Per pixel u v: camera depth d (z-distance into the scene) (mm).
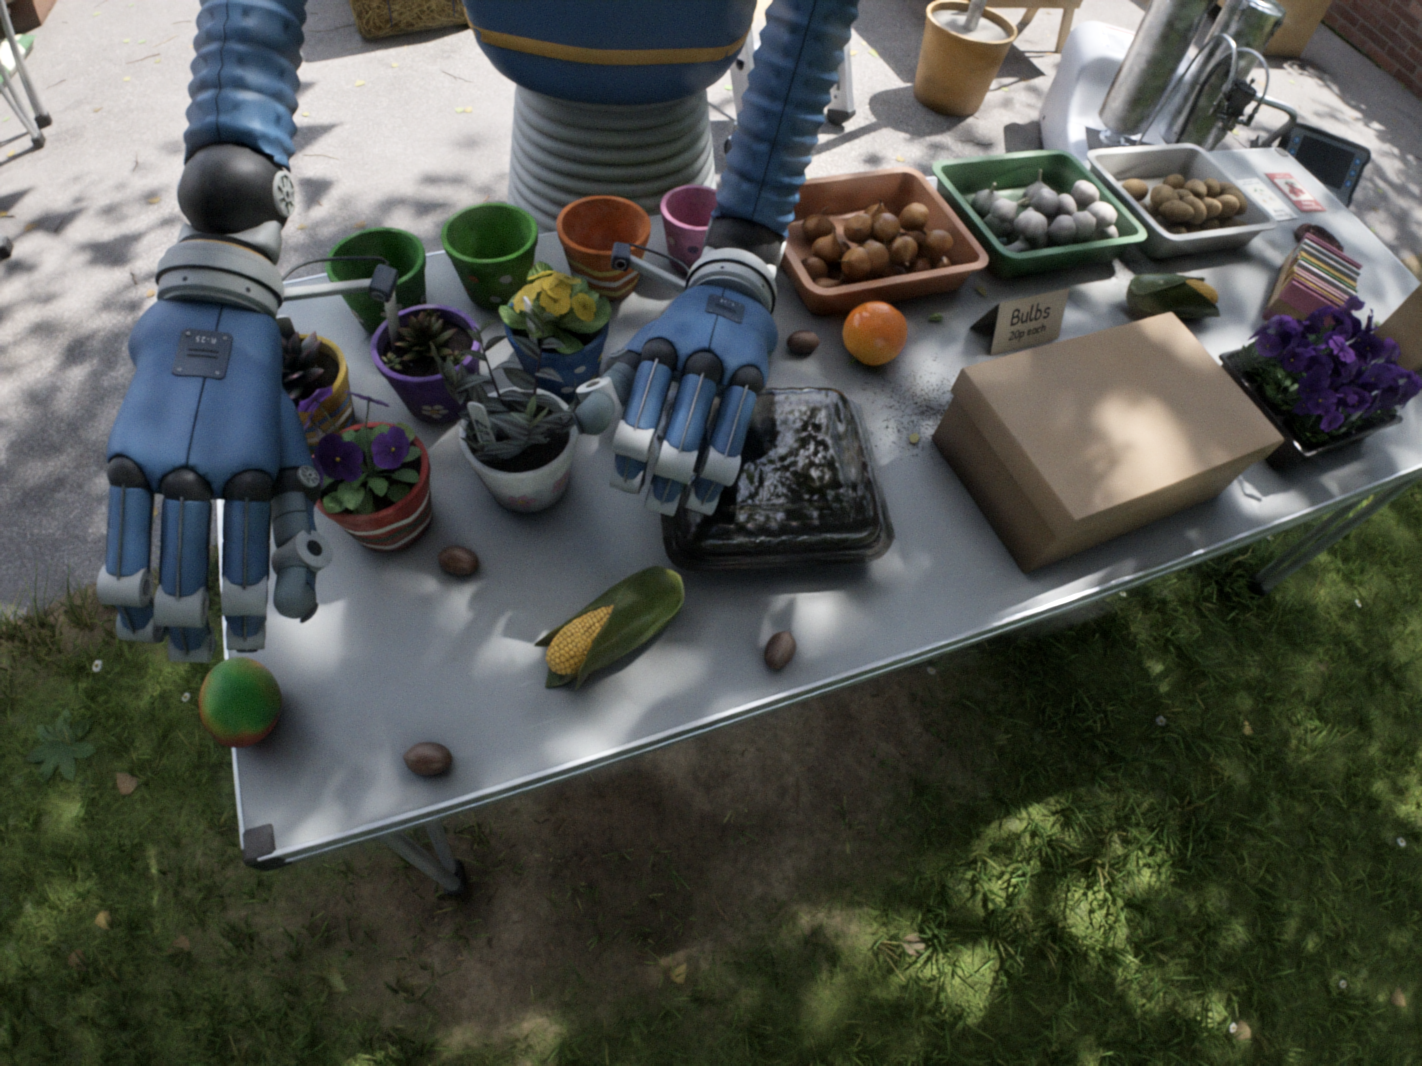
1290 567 1519
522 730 664
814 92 671
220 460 467
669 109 1207
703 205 963
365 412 824
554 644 660
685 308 656
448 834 1252
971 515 825
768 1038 1138
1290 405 897
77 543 1452
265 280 531
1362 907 1295
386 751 643
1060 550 771
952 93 2468
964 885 1281
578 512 783
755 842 1291
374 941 1155
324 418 742
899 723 1422
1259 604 1630
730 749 1369
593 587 741
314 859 1208
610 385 596
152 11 2602
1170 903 1286
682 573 757
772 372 906
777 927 1224
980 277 1032
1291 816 1383
